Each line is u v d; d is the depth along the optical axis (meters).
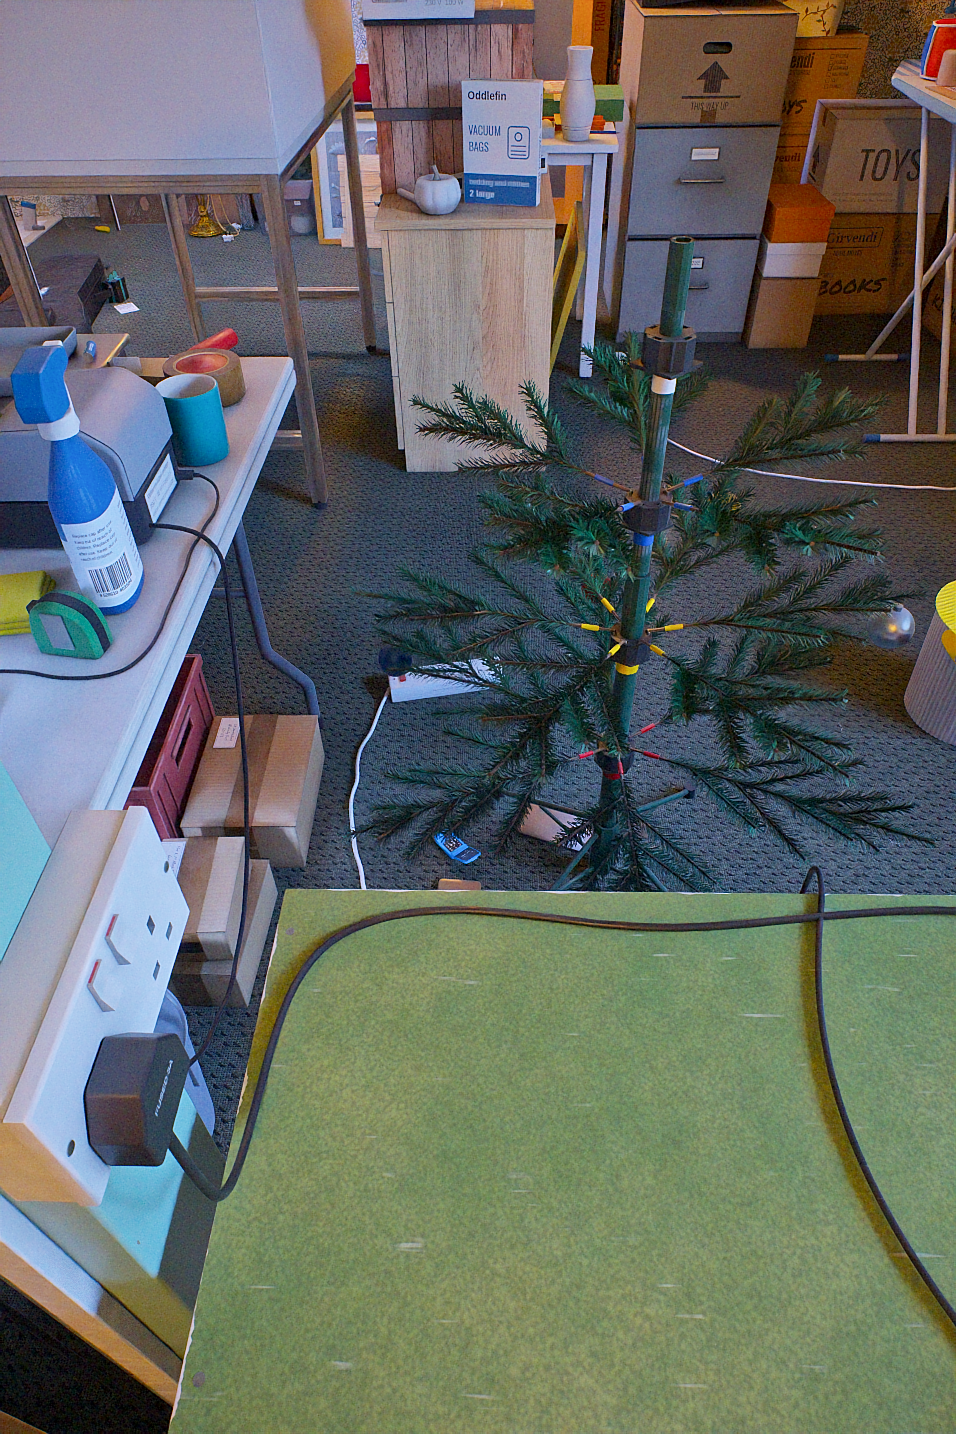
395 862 1.621
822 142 3.271
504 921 0.688
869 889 1.561
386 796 1.737
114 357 1.357
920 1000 0.635
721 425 2.860
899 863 1.601
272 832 1.544
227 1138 1.272
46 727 0.825
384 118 2.250
